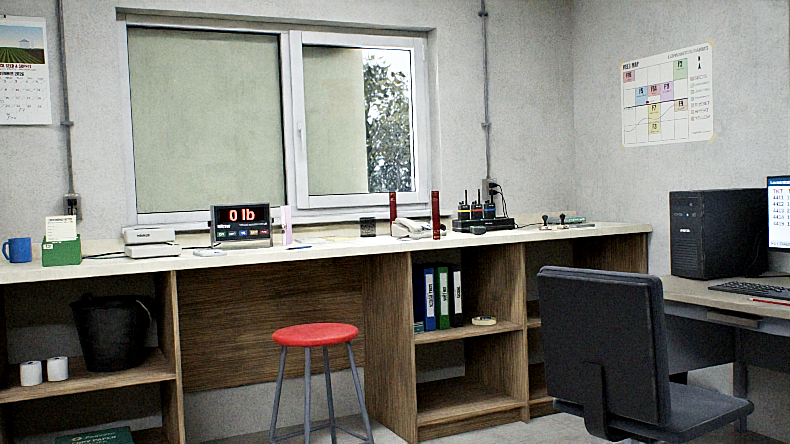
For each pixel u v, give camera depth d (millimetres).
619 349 2054
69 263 2663
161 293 3060
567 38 4219
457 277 3457
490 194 3957
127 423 3251
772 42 3058
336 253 2991
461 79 3927
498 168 4044
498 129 4037
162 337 3116
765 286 2584
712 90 3350
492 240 3312
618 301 2033
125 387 3242
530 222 4122
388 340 3415
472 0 3942
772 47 3059
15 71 3005
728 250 2939
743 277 2948
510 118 4068
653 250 3741
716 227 2906
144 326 2942
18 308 3052
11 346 3045
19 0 3020
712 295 2542
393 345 3365
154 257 2862
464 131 3945
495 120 4027
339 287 3631
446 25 3878
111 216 3197
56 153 3096
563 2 4199
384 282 3419
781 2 3010
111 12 3172
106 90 3173
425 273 3383
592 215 4156
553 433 3326
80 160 3137
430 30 3917
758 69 3125
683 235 2958
